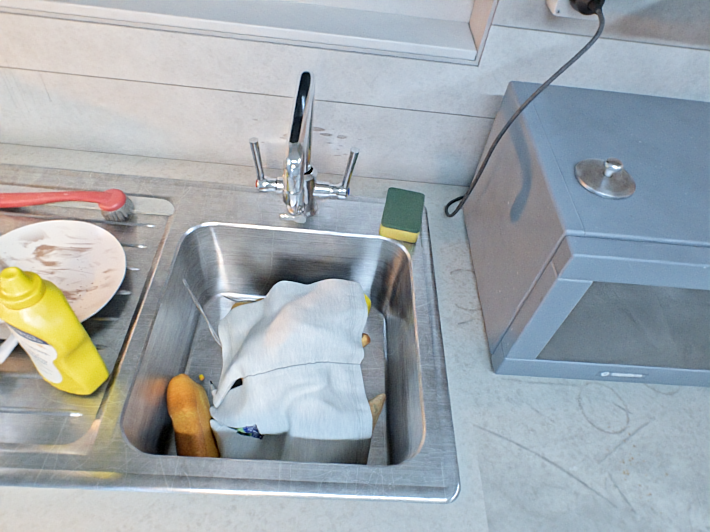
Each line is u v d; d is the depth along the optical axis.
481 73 0.776
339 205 0.869
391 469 0.582
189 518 0.527
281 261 0.870
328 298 0.802
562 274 0.509
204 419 0.723
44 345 0.519
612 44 0.740
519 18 0.713
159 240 0.779
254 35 0.742
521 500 0.578
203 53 0.754
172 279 0.744
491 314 0.696
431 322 0.726
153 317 0.681
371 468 0.581
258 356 0.717
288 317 0.747
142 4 0.733
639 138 0.637
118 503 0.529
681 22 0.716
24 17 0.715
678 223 0.533
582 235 0.509
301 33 0.738
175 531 0.518
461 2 0.800
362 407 0.750
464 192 0.935
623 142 0.627
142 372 0.642
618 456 0.627
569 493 0.590
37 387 0.605
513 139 0.667
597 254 0.490
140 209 0.813
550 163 0.579
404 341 0.770
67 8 0.713
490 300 0.705
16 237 0.728
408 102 0.814
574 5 0.641
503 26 0.721
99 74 0.780
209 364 0.831
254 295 0.931
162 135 0.865
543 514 0.571
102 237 0.746
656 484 0.609
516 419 0.644
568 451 0.624
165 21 0.726
